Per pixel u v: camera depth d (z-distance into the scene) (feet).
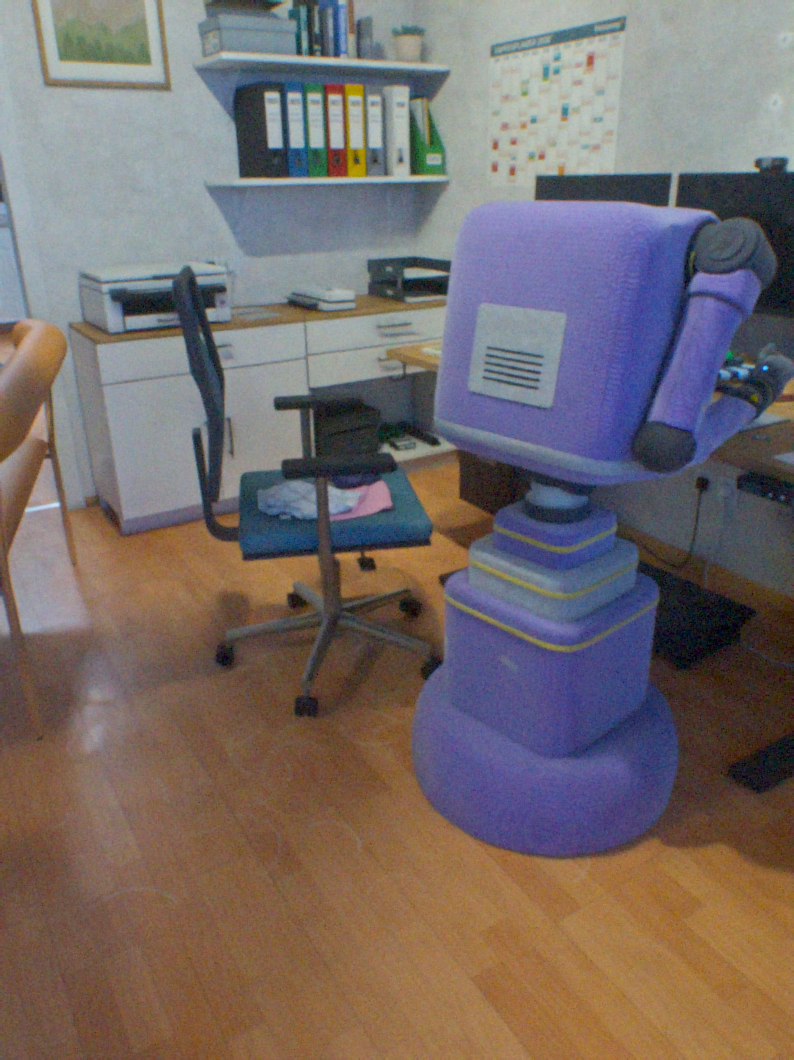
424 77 11.365
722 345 4.248
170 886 5.145
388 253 12.281
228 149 10.620
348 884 5.136
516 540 5.280
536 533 5.138
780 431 5.460
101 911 4.978
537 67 9.535
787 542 8.108
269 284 11.490
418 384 12.977
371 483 7.173
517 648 5.180
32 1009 4.396
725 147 7.750
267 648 7.729
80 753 6.357
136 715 6.796
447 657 5.763
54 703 6.972
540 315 4.499
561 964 4.591
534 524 5.181
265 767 6.169
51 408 8.762
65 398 10.537
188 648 7.753
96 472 10.780
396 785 5.962
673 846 5.379
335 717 6.725
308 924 4.866
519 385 4.654
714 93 7.726
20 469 7.932
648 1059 4.092
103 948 4.738
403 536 6.456
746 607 7.574
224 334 9.875
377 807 5.758
